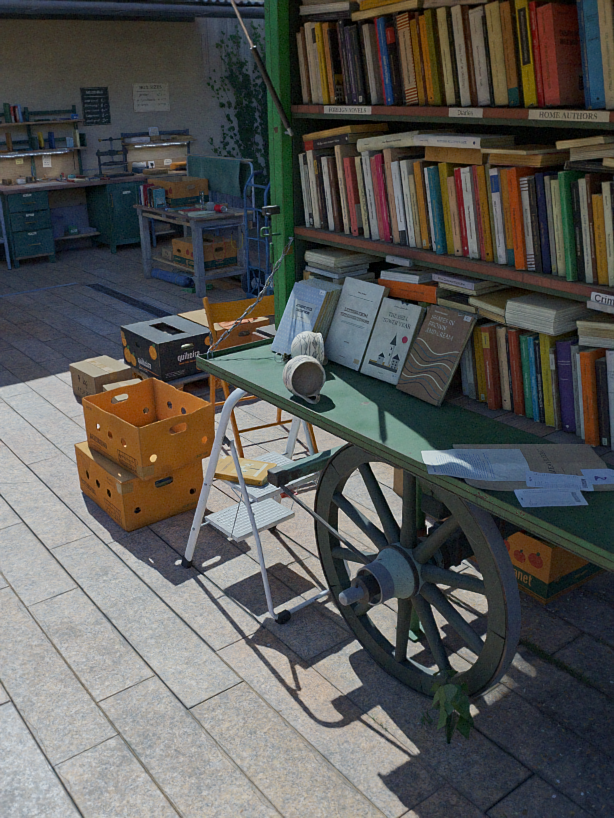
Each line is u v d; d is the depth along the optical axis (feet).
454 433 5.875
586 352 5.498
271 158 7.653
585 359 5.518
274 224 7.881
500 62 5.504
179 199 25.061
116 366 16.401
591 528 4.590
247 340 16.968
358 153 7.252
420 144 6.210
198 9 25.180
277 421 15.157
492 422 6.050
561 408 5.894
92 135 31.316
